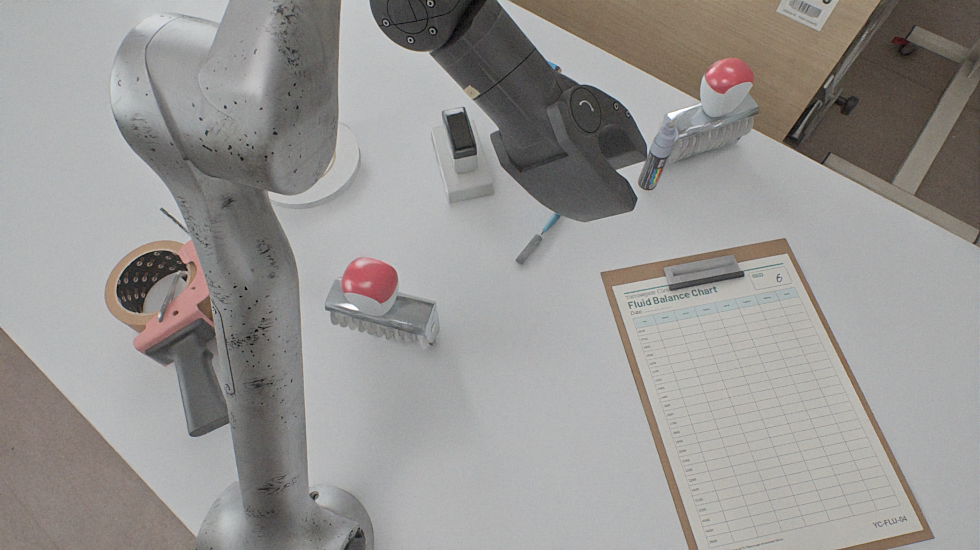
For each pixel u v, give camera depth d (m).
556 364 0.617
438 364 0.619
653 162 0.664
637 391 0.602
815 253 0.671
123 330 0.643
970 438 0.575
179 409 0.602
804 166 0.726
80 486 1.303
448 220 0.699
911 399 0.594
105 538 1.254
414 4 0.402
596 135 0.490
